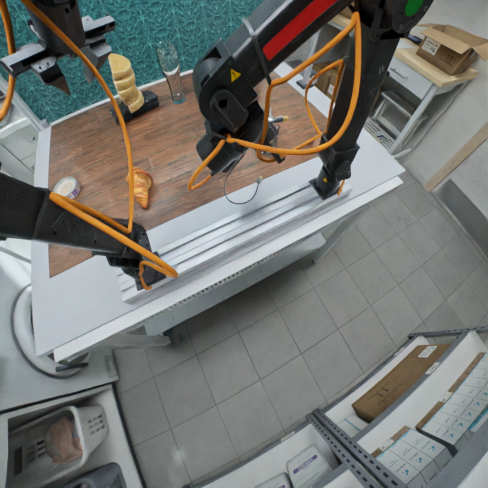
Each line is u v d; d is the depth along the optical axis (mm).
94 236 242
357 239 1483
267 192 573
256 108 280
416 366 901
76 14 188
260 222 486
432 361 846
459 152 1303
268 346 1199
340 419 949
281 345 1200
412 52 1081
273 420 1037
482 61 986
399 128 1684
